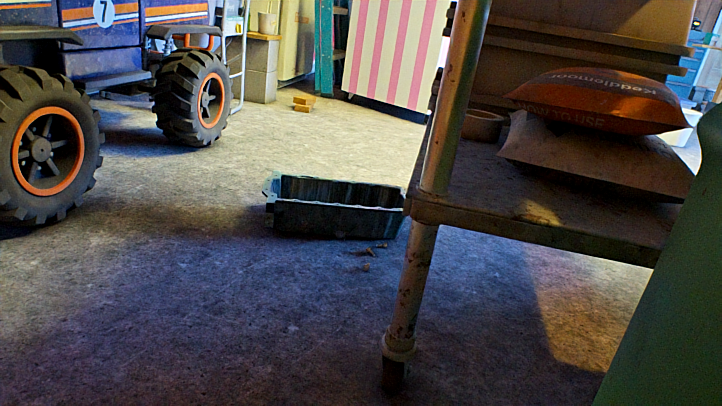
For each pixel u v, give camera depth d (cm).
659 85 75.4
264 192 131.6
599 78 74.4
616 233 61.7
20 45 121.7
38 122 114.2
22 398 71.1
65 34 118.1
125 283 101.6
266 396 78.7
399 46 292.6
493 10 113.4
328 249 129.2
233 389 79.0
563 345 104.0
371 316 103.7
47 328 85.6
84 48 135.3
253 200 152.2
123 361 81.1
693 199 26.4
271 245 126.6
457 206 63.3
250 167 180.3
